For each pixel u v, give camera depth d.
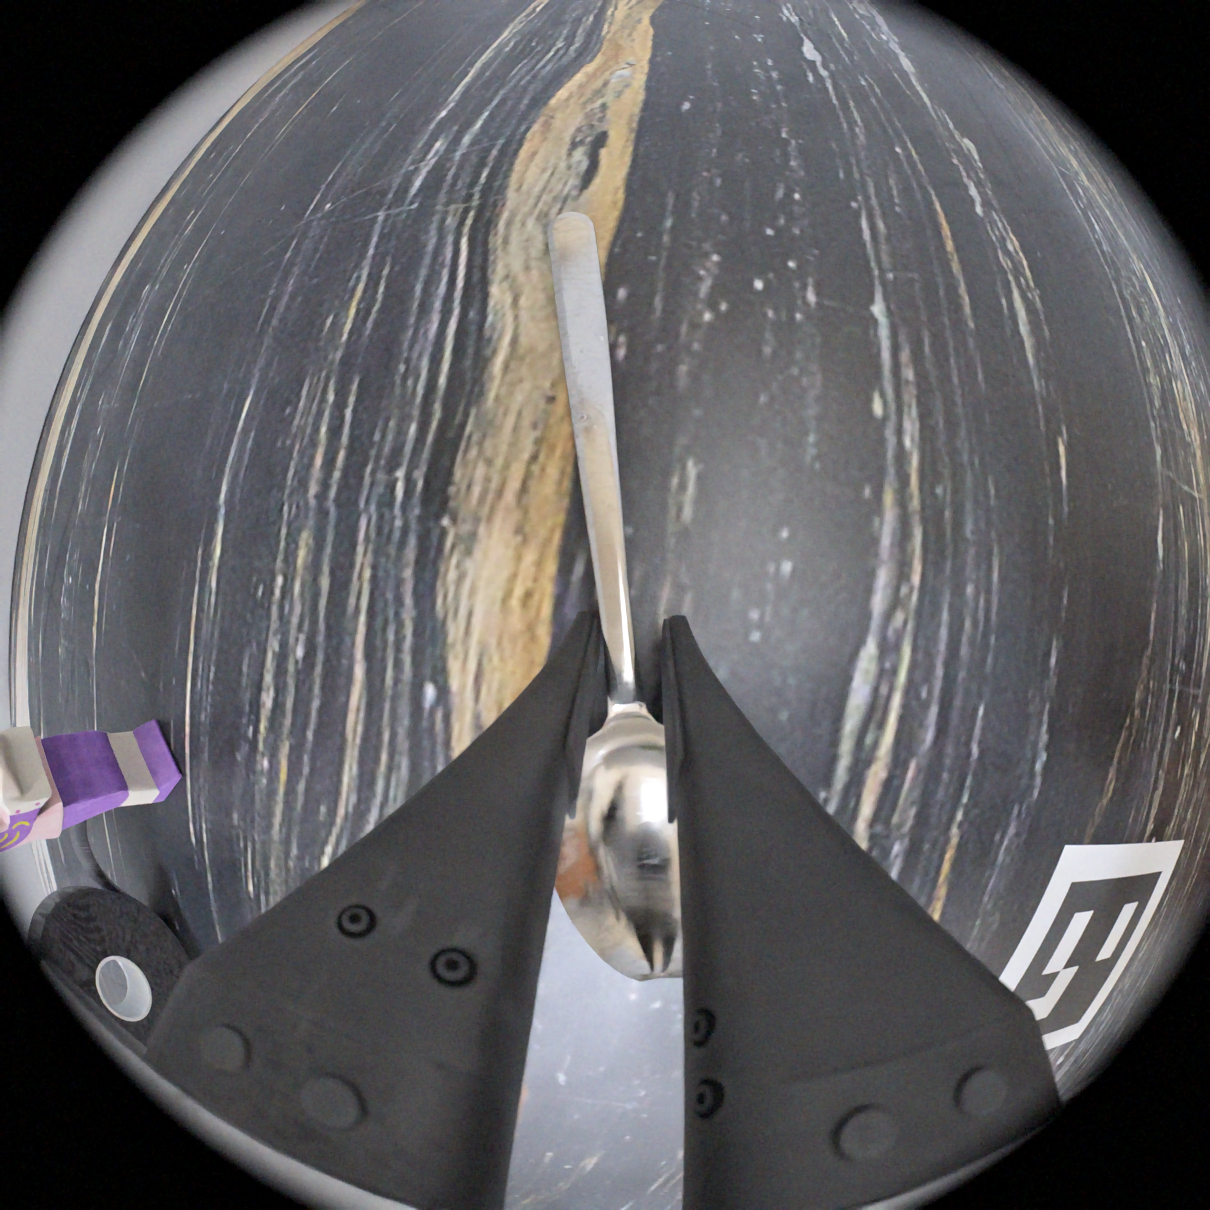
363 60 0.131
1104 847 0.089
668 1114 0.100
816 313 0.105
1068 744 0.094
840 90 0.105
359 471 0.114
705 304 0.107
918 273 0.102
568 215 0.108
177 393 0.125
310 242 0.121
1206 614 0.086
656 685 0.105
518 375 0.111
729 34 0.111
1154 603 0.091
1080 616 0.095
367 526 0.113
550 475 0.109
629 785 0.101
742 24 0.110
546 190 0.113
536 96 0.116
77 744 0.081
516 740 0.059
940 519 0.100
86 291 0.135
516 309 0.112
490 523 0.110
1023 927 0.092
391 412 0.114
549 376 0.110
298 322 0.119
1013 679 0.097
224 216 0.130
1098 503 0.095
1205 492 0.087
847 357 0.104
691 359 0.107
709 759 0.057
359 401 0.115
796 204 0.106
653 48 0.113
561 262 0.108
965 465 0.100
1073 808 0.092
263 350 0.120
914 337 0.102
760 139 0.107
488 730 0.061
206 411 0.122
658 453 0.107
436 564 0.111
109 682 0.124
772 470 0.105
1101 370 0.094
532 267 0.112
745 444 0.105
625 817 0.102
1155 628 0.090
